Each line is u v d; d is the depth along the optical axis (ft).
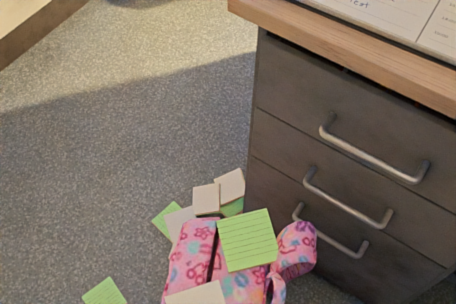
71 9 5.068
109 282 3.476
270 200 2.946
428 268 2.388
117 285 3.499
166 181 3.982
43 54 4.800
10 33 4.537
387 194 2.132
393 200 2.138
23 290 3.483
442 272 2.461
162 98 4.476
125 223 3.773
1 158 4.116
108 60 4.750
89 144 4.192
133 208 3.845
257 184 2.890
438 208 1.982
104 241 3.690
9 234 3.726
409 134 1.762
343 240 2.738
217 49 4.826
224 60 4.741
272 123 2.282
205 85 4.562
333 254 2.966
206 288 2.000
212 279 2.128
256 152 2.596
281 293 1.817
